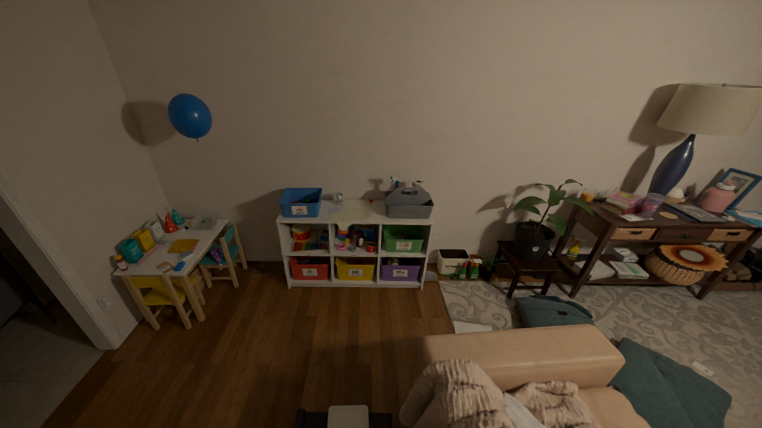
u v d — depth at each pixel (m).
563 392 1.241
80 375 1.760
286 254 2.226
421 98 1.959
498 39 1.774
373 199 2.287
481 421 0.899
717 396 1.555
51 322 2.077
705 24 1.725
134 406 1.609
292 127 2.070
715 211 2.079
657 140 2.100
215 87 1.933
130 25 1.751
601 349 1.289
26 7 1.387
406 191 2.243
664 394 1.470
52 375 1.758
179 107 1.629
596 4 1.678
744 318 2.178
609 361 1.253
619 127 2.052
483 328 2.075
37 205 1.444
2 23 1.296
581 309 2.073
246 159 2.202
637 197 2.074
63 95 1.563
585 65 1.846
